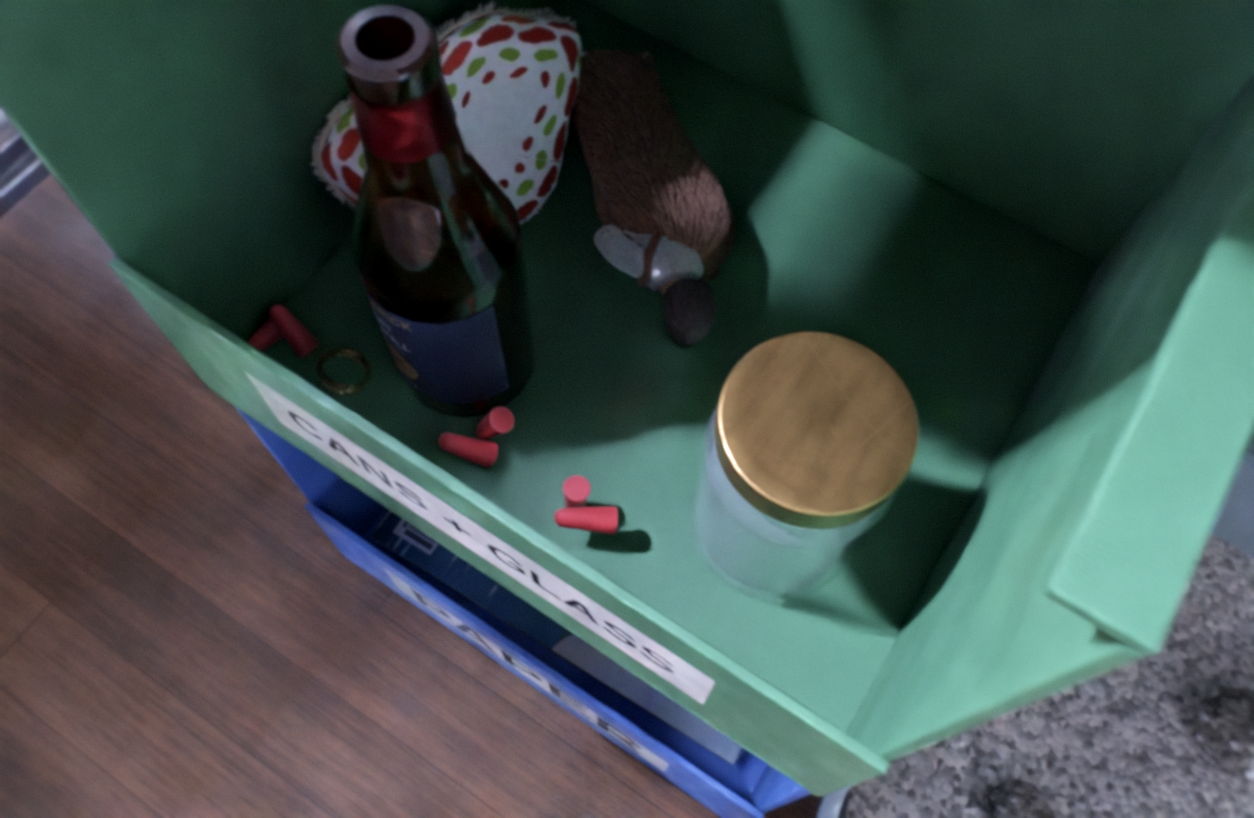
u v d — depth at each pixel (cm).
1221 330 17.4
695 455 43.1
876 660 39.7
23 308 75.1
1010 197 47.4
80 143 31.5
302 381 33.8
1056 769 58.6
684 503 42.3
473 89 41.7
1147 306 29.7
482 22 41.2
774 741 34.4
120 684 64.2
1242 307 17.6
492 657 64.4
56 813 61.0
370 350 44.9
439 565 65.7
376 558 58.3
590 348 45.2
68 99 30.2
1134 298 32.6
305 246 44.7
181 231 37.4
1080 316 42.9
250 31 35.2
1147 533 15.9
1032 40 40.2
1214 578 63.4
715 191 44.5
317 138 41.3
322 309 45.7
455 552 41.4
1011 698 20.0
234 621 66.0
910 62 44.5
